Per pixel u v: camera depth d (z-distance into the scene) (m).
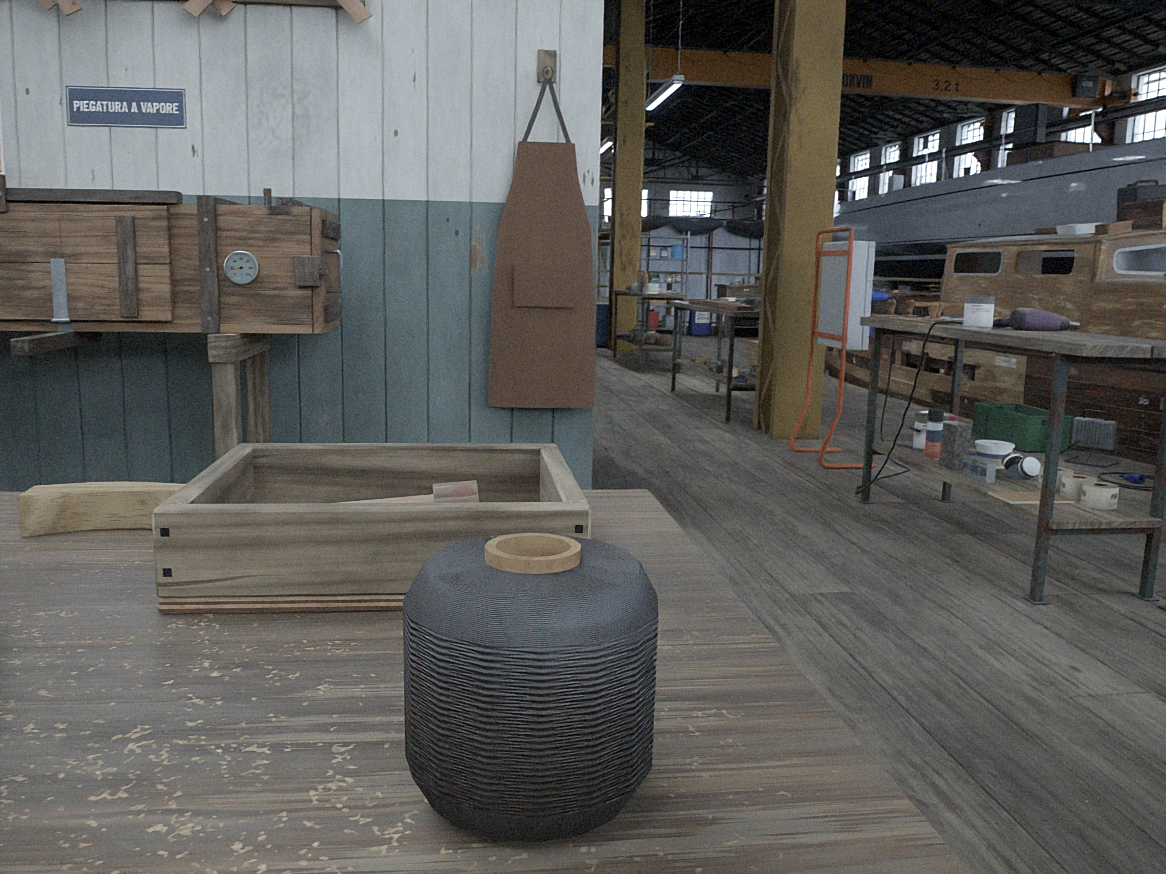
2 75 2.821
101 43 2.840
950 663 2.462
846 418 6.806
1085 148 20.644
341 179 2.997
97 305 2.478
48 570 0.489
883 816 0.282
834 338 5.032
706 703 0.356
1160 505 2.936
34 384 2.991
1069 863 1.604
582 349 3.123
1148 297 6.132
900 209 22.521
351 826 0.271
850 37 30.902
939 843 0.268
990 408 5.936
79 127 2.874
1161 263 8.882
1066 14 24.007
